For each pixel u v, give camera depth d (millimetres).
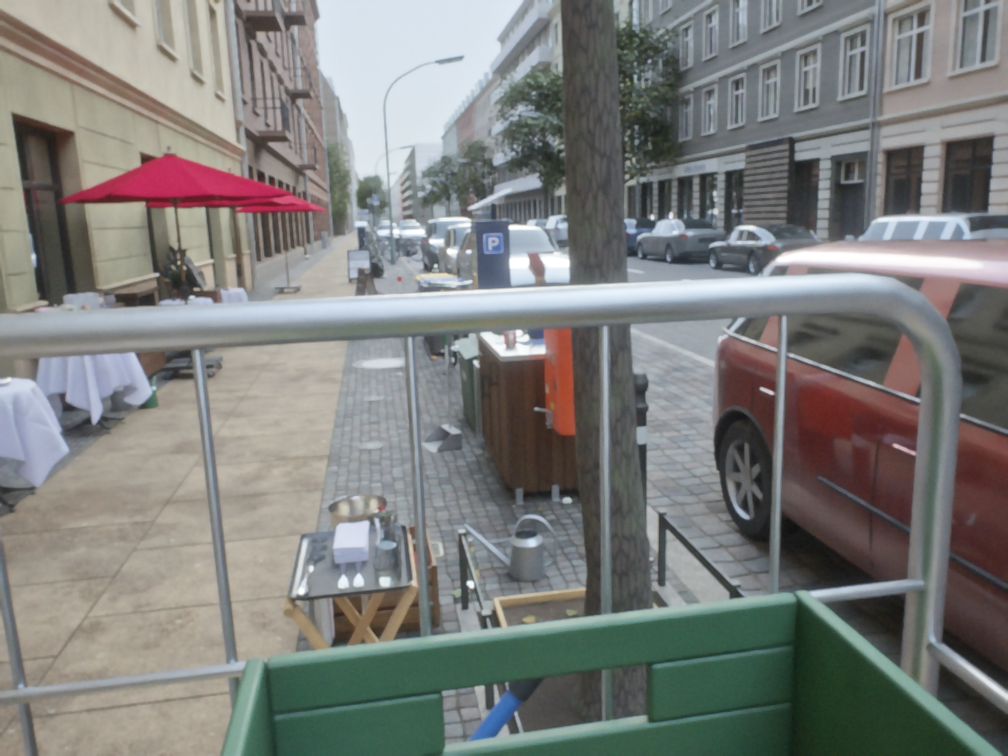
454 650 388
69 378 6177
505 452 4670
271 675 373
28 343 353
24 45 7413
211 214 16940
